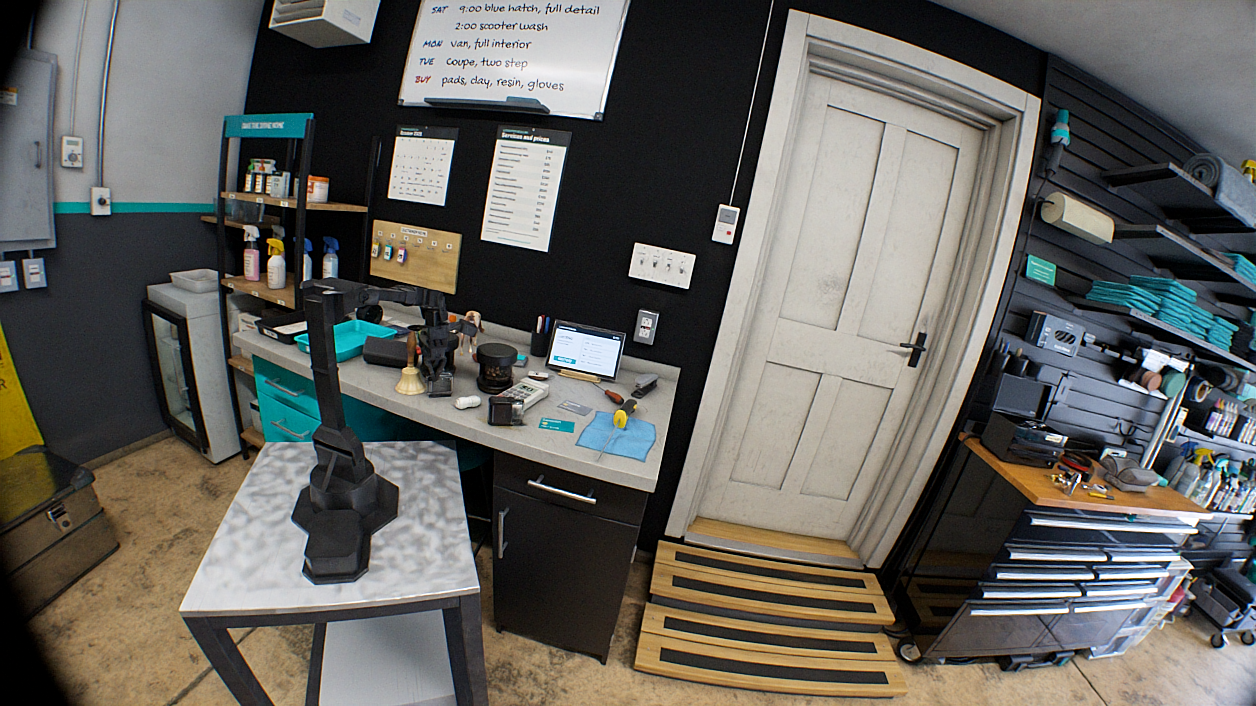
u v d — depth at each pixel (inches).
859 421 61.15
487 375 39.02
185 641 24.61
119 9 26.11
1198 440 46.94
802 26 43.02
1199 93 28.27
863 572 60.85
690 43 45.87
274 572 16.83
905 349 57.23
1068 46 35.69
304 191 41.78
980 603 39.84
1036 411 46.80
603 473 32.21
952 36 41.10
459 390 38.68
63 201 27.54
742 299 51.96
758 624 50.13
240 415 53.51
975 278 49.69
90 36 23.93
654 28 45.81
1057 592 37.15
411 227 54.85
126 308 40.50
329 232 57.37
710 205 50.52
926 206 52.64
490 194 52.89
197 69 42.03
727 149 48.66
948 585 43.64
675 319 54.34
